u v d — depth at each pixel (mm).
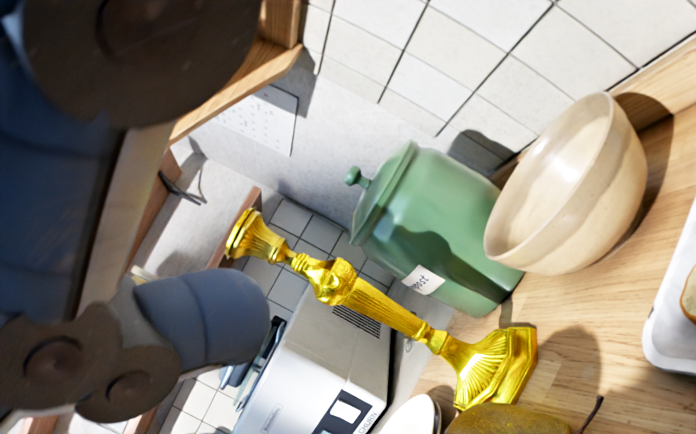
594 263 405
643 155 315
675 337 265
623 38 318
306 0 484
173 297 76
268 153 1107
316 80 690
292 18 505
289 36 548
